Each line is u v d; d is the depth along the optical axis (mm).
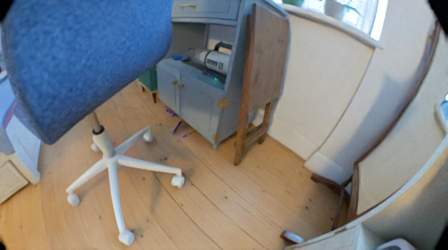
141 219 460
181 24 755
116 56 178
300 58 655
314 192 671
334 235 210
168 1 260
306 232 493
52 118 96
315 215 561
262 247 446
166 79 804
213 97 592
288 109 841
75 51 100
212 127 680
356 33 344
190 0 455
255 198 623
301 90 732
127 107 997
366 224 146
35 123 72
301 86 722
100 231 360
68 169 498
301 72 687
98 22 111
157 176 630
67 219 321
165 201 547
